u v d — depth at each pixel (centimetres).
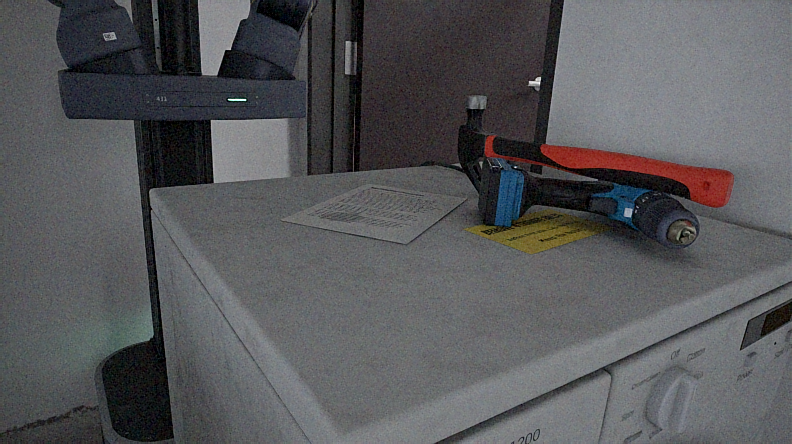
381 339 32.2
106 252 142.6
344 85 163.6
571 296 39.8
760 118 63.7
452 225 56.2
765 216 64.6
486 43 184.0
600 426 36.1
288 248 46.9
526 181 55.8
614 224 59.6
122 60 91.2
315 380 27.7
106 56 90.5
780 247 54.2
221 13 144.4
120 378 126.0
